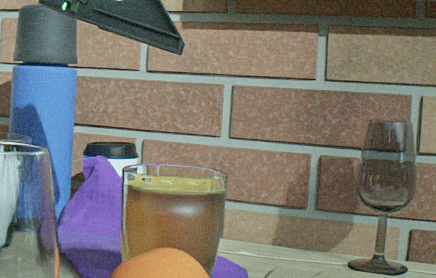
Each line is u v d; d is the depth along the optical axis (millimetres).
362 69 793
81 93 979
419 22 764
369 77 789
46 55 839
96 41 972
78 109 981
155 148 922
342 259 758
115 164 845
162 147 917
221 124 881
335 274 647
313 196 819
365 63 792
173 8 917
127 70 951
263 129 852
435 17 753
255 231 850
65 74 847
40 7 845
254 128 857
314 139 819
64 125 848
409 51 766
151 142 925
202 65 894
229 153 872
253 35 862
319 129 816
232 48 875
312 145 823
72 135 864
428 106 752
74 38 861
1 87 1046
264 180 847
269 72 850
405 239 760
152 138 929
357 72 796
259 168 851
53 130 840
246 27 867
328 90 815
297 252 792
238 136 867
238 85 872
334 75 810
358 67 796
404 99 767
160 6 529
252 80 865
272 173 843
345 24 809
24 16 855
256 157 854
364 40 793
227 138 878
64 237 777
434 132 746
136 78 944
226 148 874
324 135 813
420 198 751
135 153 862
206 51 892
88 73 980
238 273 679
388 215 769
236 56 872
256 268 722
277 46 846
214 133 883
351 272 653
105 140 959
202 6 897
